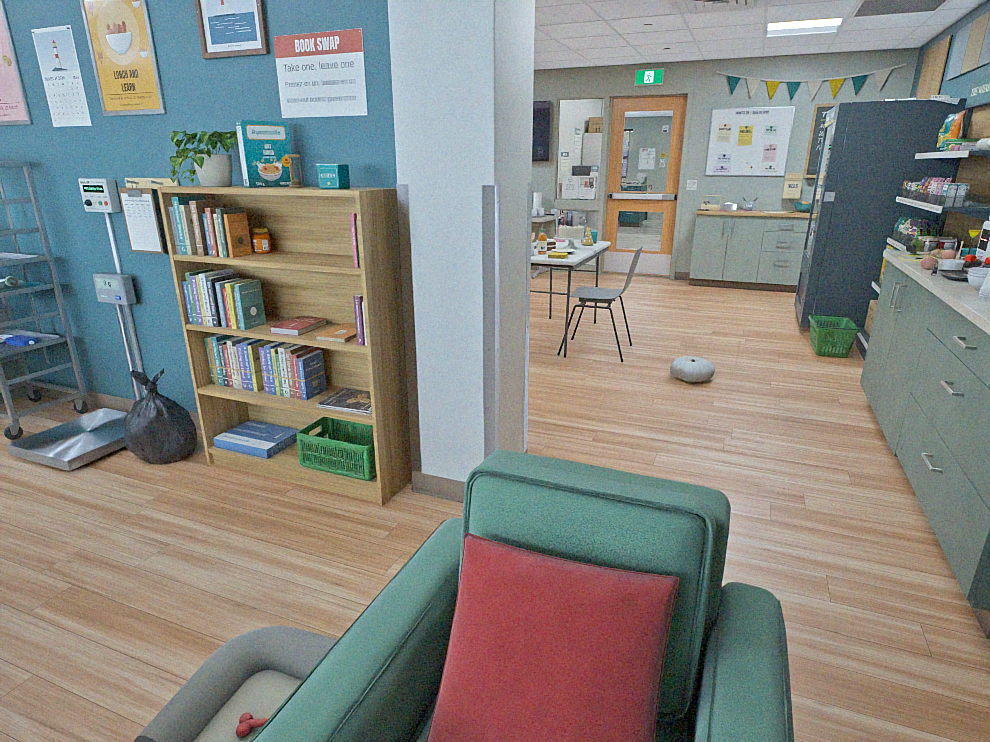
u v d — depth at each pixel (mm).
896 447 2778
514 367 2552
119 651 1806
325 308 2703
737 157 6892
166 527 2421
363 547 2296
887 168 4532
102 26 2687
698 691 1155
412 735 1127
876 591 2061
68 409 3578
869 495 2657
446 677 1014
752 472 2854
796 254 6613
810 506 2572
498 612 994
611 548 1044
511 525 1103
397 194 2260
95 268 3224
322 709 928
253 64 2464
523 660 956
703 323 5509
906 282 2993
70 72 2853
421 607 1146
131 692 1666
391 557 2237
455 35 1996
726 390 3884
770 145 6716
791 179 6645
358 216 2162
